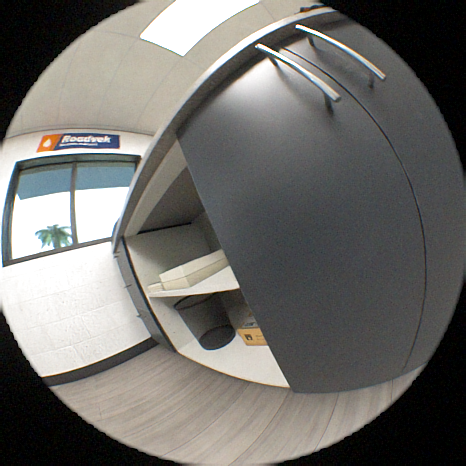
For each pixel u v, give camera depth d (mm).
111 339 669
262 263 220
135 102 1156
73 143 846
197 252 1086
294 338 198
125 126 1412
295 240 185
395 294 95
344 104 105
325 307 165
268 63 141
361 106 92
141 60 644
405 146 66
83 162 1029
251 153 201
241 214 229
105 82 639
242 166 214
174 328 705
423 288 59
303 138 154
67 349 322
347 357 132
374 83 58
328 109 121
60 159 736
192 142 268
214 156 242
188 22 361
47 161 594
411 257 81
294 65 94
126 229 682
